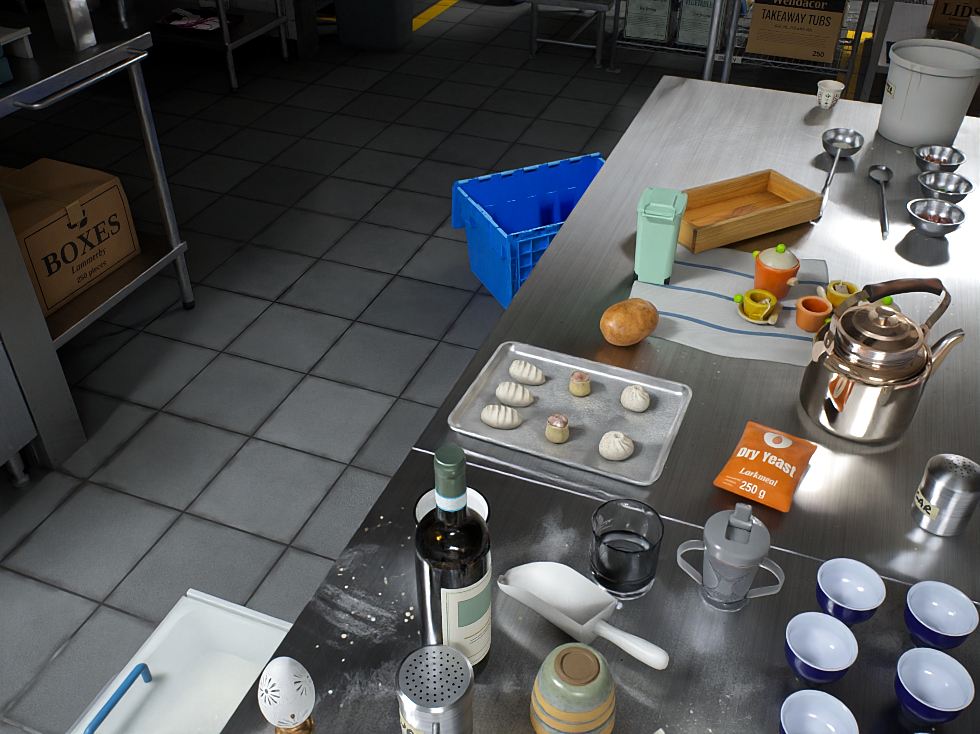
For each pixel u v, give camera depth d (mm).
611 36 5241
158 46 5046
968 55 2090
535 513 1178
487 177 3060
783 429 1313
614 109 4366
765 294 1529
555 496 1203
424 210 3535
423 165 3857
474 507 1113
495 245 2851
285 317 2945
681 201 1545
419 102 4419
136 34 2458
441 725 862
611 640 993
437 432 1302
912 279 1189
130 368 2725
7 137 4056
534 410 1337
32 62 2278
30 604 2036
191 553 2157
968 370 1427
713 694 971
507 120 4250
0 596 2053
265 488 2329
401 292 3068
